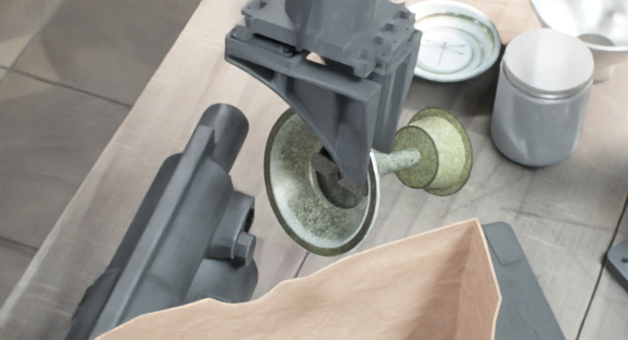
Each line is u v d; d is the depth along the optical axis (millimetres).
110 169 1344
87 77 2464
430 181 1168
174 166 1135
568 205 1337
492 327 825
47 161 2353
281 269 1284
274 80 1050
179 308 816
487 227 1234
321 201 1142
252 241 1165
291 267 1285
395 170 1157
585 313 1271
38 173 2338
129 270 1059
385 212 1325
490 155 1370
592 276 1291
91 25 2537
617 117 1404
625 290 1283
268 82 1050
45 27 2530
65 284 1266
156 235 1079
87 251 1288
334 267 840
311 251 1125
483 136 1383
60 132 2390
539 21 1374
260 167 1352
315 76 1031
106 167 1345
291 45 1050
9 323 1241
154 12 2561
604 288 1284
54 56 2490
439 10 1455
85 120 2407
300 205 1143
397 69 1080
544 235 1316
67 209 1315
